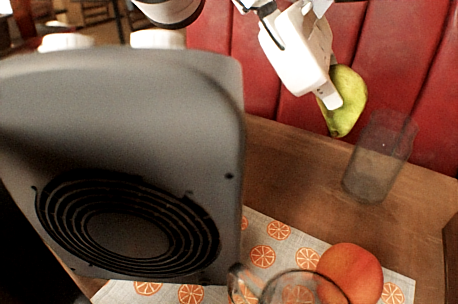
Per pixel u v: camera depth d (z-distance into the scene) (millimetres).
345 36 753
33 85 127
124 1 2518
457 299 226
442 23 600
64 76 124
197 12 351
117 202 187
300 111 953
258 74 972
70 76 124
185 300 272
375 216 360
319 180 421
